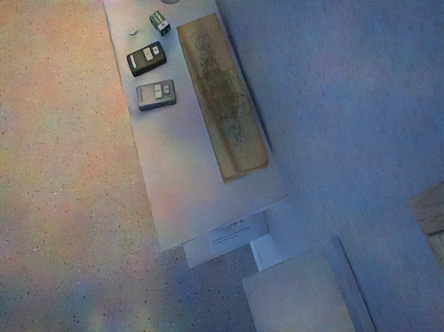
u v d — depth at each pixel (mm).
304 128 402
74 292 1461
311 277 418
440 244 180
